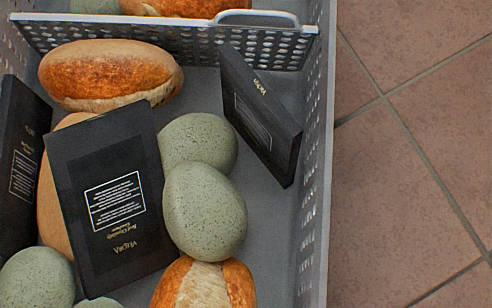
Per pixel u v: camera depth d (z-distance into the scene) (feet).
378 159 2.916
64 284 1.938
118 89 2.030
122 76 2.013
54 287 1.915
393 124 2.950
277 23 1.959
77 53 2.022
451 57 3.027
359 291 2.796
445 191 2.893
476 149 2.928
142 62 2.014
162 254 2.067
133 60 2.010
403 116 2.959
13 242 2.009
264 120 1.890
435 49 3.028
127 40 2.043
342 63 3.011
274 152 2.009
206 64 2.246
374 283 2.803
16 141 2.025
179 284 1.992
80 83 2.029
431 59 3.017
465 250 2.832
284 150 1.908
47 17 1.994
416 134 2.941
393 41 3.035
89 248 1.942
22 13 1.997
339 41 3.034
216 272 2.006
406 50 3.026
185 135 2.031
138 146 1.938
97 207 1.923
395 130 2.944
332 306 2.782
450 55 3.024
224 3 2.066
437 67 3.016
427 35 3.043
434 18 3.061
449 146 2.930
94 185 1.901
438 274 2.811
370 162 2.913
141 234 2.014
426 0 3.081
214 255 1.947
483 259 2.829
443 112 2.964
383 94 2.983
